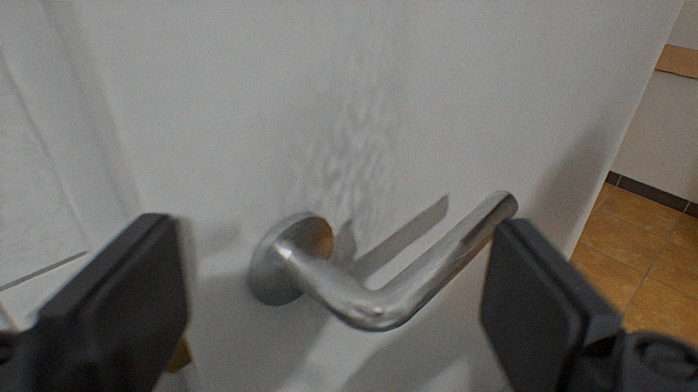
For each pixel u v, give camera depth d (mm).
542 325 77
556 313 72
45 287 273
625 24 520
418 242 328
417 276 192
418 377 498
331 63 179
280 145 177
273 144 174
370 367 366
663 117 1964
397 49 208
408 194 282
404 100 231
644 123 2029
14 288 259
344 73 187
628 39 566
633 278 1685
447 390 659
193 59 134
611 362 67
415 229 314
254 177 174
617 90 655
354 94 198
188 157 147
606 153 839
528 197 524
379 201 258
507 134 374
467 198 367
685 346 63
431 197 311
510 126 371
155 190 143
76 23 110
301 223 200
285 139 178
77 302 64
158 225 92
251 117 160
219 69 142
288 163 185
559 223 775
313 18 162
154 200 144
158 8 120
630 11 511
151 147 136
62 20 117
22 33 122
